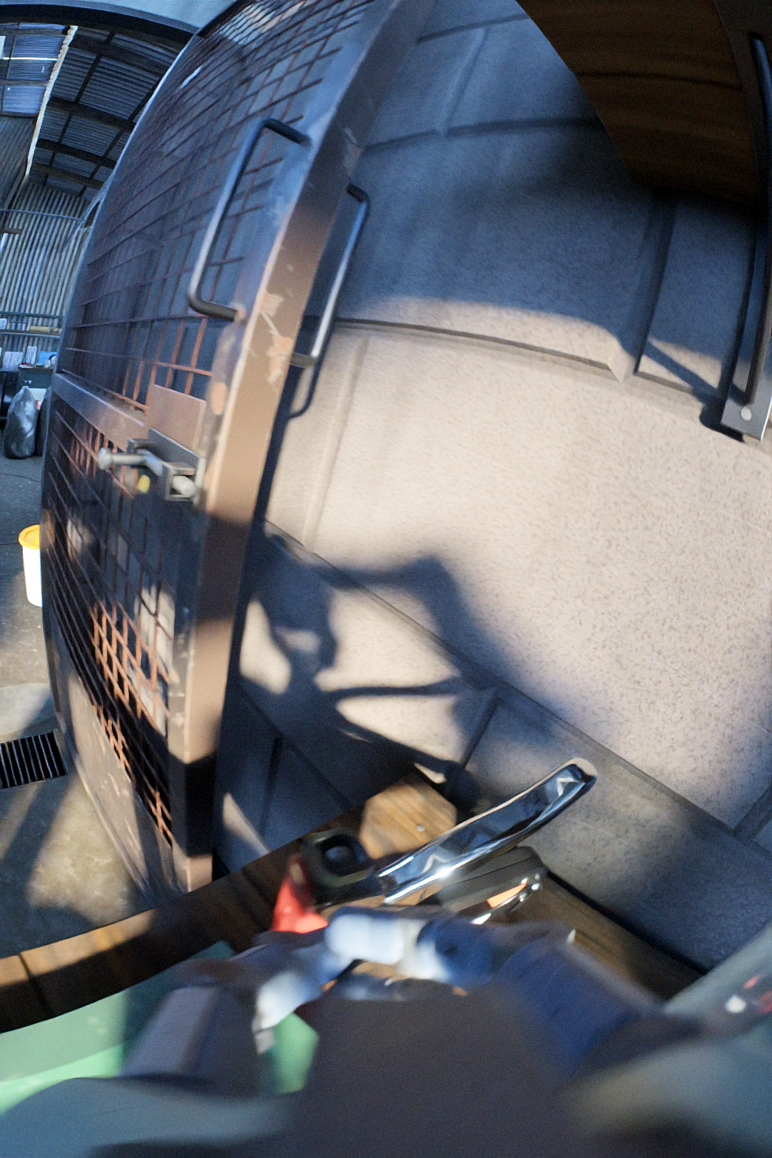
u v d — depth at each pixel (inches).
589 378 10.43
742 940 7.38
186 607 13.21
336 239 15.70
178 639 13.92
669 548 9.49
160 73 48.52
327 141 8.08
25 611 59.87
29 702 44.81
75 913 25.58
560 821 11.73
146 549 31.37
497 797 13.18
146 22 12.75
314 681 18.63
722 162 5.03
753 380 6.85
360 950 3.63
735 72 2.12
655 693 9.87
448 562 13.80
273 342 10.69
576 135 8.56
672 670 9.57
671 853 9.37
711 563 8.81
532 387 11.38
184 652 13.72
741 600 8.35
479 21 8.64
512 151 10.09
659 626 9.77
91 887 28.81
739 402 7.59
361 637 16.52
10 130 75.03
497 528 12.60
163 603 29.56
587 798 11.15
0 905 21.71
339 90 7.24
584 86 4.79
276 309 10.22
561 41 3.57
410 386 14.09
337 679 17.64
